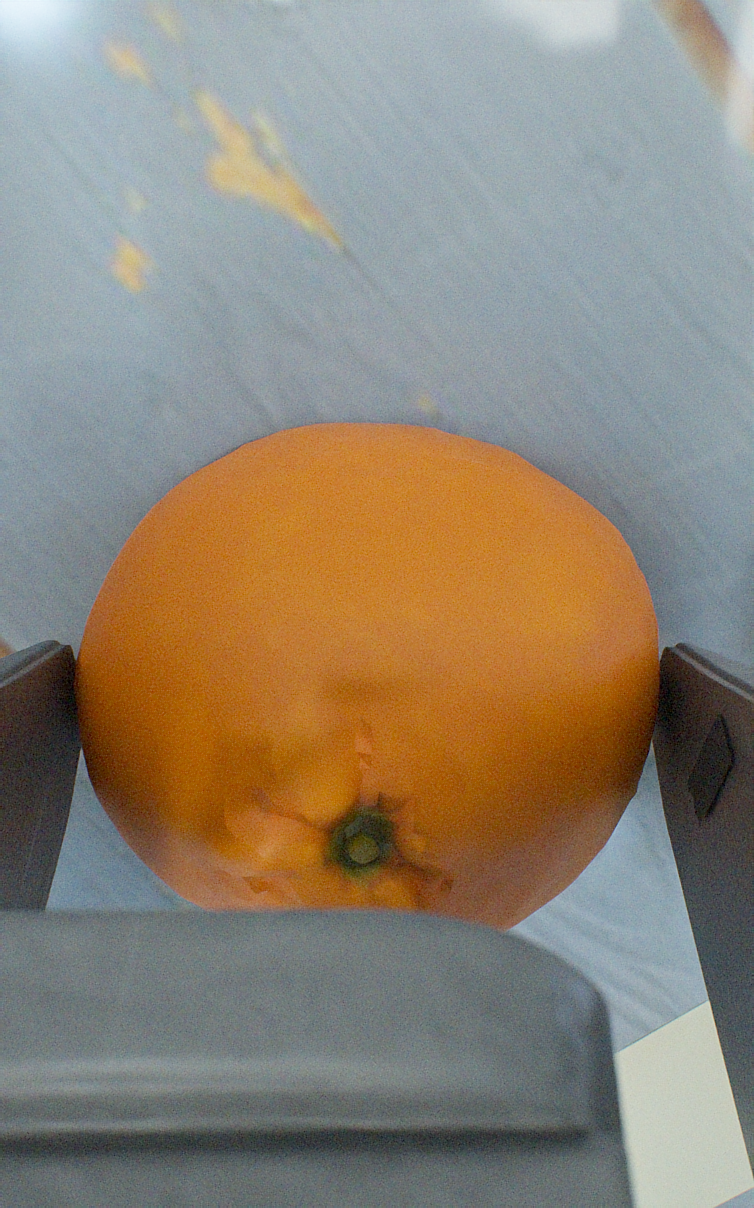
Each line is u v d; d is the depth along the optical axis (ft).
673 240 0.483
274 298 0.496
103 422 0.519
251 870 0.399
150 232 0.487
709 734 0.408
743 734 0.380
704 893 0.427
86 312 0.500
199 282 0.494
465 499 0.419
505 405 0.511
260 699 0.391
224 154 0.474
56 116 0.471
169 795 0.411
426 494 0.417
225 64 0.462
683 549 0.535
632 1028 0.645
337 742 0.390
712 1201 0.691
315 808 0.390
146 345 0.505
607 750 0.421
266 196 0.480
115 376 0.510
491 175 0.475
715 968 0.420
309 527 0.407
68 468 0.527
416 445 0.438
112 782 0.434
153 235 0.487
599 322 0.496
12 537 0.541
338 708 0.390
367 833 0.399
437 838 0.397
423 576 0.399
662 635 0.552
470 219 0.481
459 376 0.506
